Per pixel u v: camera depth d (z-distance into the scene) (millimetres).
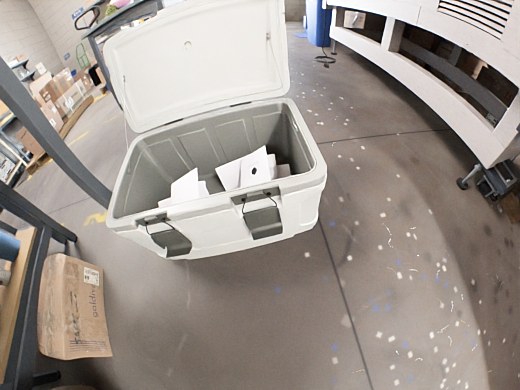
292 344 362
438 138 830
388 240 525
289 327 388
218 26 317
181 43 312
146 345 298
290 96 996
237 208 342
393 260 488
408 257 490
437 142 809
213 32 323
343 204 598
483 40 282
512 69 233
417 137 820
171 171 537
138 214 271
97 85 2039
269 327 386
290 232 494
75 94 1067
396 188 637
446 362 278
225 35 338
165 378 248
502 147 397
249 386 284
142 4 515
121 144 796
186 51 330
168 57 322
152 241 328
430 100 684
